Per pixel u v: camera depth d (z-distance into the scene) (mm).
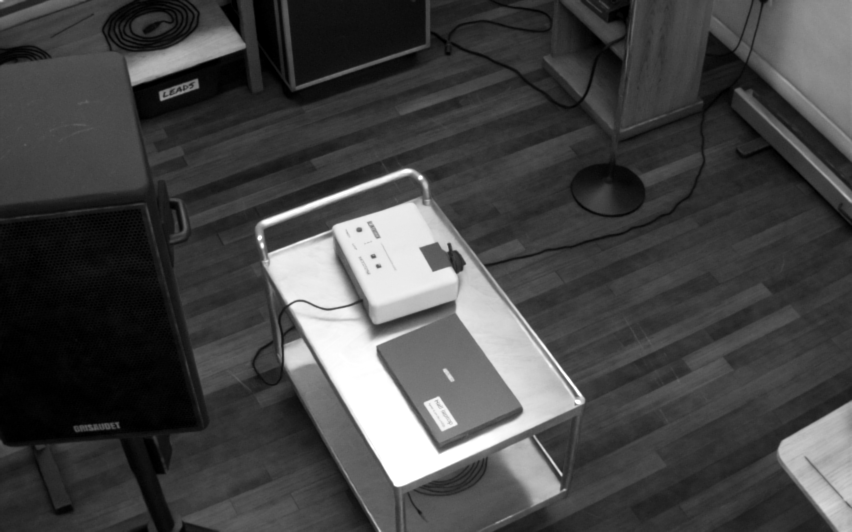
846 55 3941
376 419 2737
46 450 3272
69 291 1652
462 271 3048
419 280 2899
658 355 3530
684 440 3317
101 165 1573
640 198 3969
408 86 4404
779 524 3112
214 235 3891
